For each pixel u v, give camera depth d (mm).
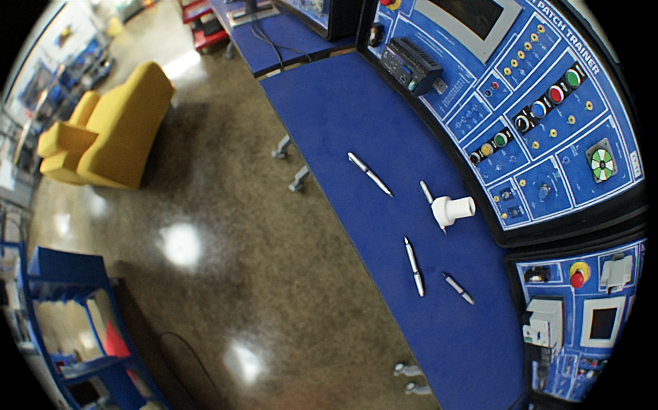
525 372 250
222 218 1164
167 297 1015
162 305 997
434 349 332
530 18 87
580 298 122
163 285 1035
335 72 526
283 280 1077
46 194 1182
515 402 220
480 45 214
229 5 715
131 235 1113
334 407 843
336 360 948
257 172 1244
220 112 1378
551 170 194
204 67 1549
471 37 219
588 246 114
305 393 878
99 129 920
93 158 651
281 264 1100
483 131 324
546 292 236
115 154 816
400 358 941
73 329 757
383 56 395
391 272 383
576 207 149
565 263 182
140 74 877
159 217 1156
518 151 258
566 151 148
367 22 435
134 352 744
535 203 252
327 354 960
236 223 1158
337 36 548
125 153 901
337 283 1076
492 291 363
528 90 178
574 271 153
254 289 1059
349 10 448
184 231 1137
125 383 537
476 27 195
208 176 1236
